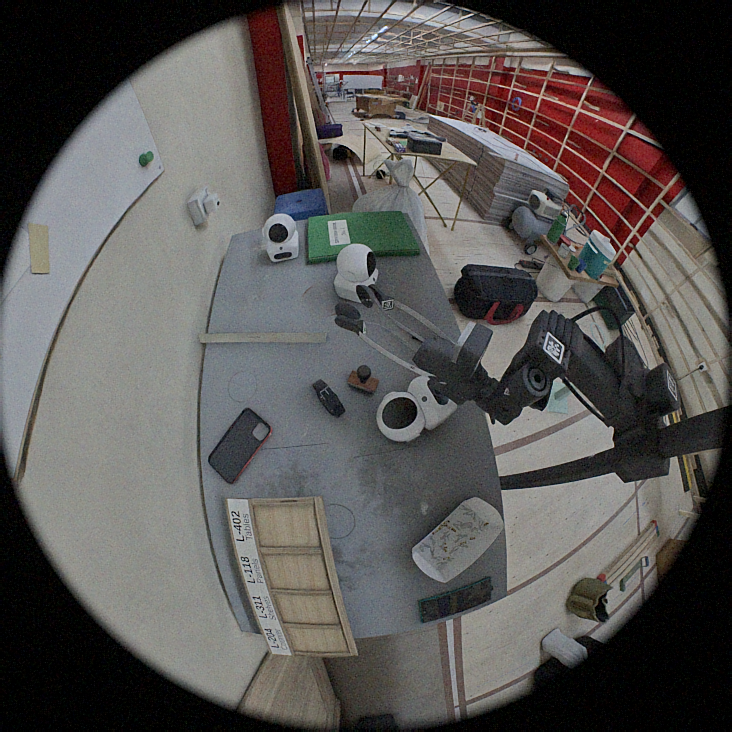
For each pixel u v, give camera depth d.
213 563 0.379
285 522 0.363
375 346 0.368
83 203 0.127
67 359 0.151
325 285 0.640
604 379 0.234
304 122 0.908
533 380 0.250
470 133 1.657
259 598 0.281
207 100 0.346
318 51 3.309
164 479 0.343
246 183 0.943
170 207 0.389
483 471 0.458
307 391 0.525
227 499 0.365
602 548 0.784
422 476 0.458
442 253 1.750
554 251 1.302
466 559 0.356
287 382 0.532
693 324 0.926
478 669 0.517
